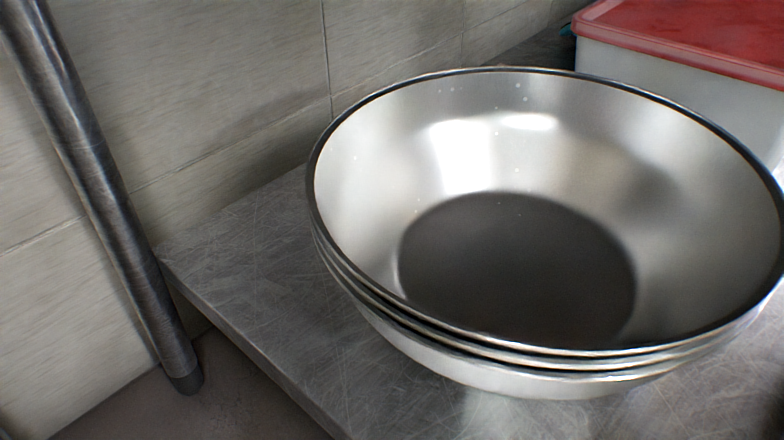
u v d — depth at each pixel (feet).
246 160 2.243
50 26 1.279
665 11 2.078
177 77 1.855
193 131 1.995
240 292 1.731
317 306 1.683
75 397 2.137
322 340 1.585
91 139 1.456
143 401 2.248
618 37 1.913
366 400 1.436
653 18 2.027
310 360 1.533
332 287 1.742
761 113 1.756
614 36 1.921
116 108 1.748
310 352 1.553
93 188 1.528
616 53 1.972
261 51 2.061
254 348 1.584
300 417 2.183
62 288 1.888
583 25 1.978
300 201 2.080
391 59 2.637
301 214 2.021
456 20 2.889
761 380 1.469
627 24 1.988
